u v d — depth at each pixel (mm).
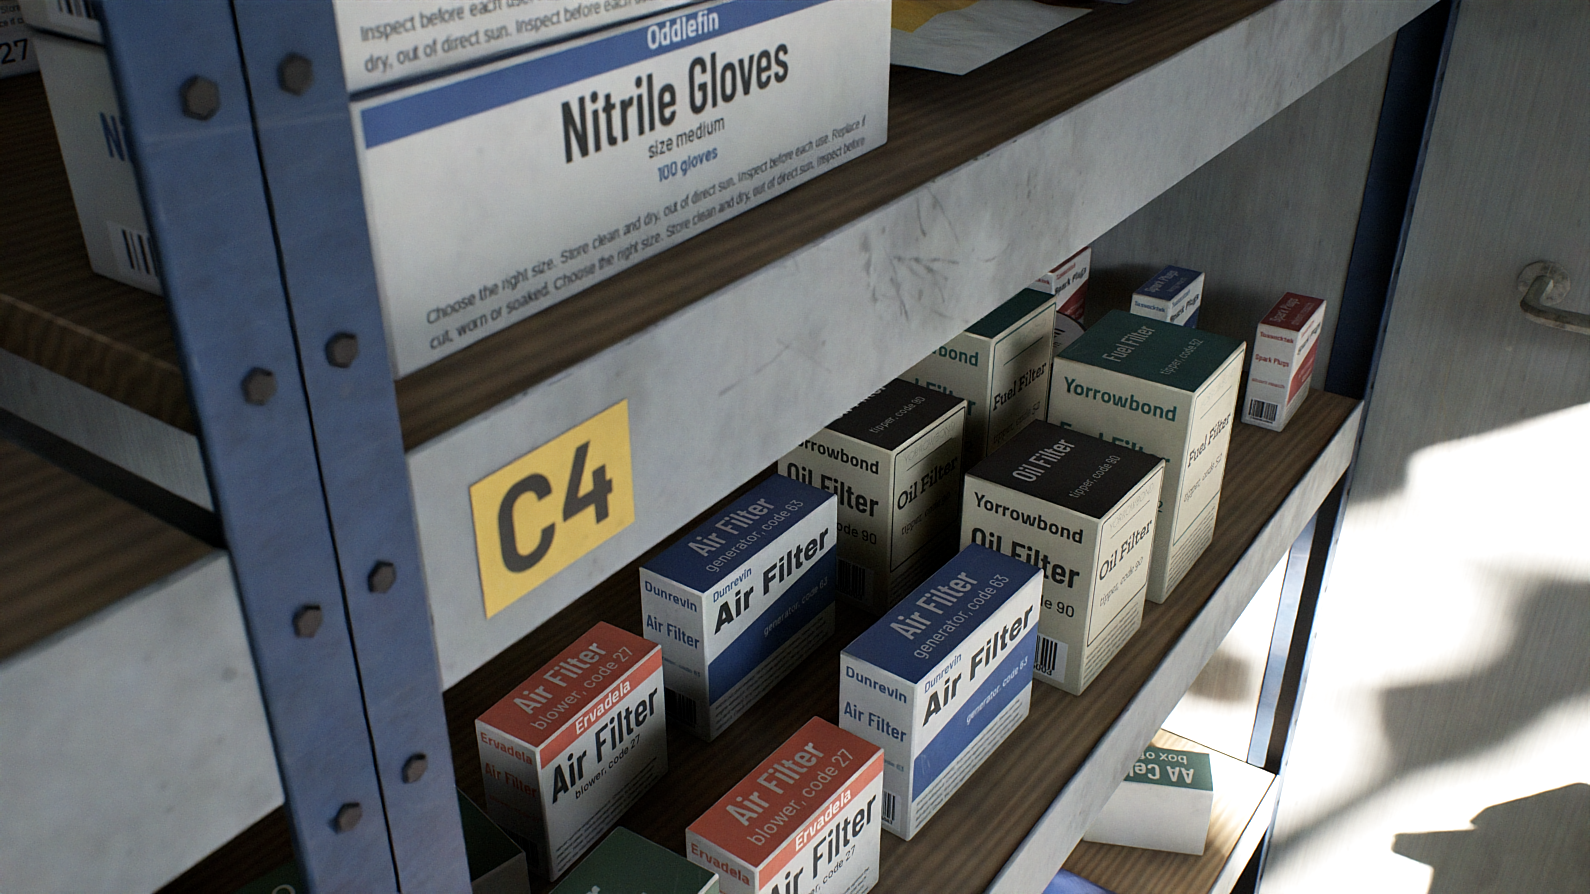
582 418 320
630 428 336
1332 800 1331
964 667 699
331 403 257
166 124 215
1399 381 1133
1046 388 973
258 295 238
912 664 674
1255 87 663
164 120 215
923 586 731
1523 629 1156
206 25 216
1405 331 1114
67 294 355
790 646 818
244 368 240
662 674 721
